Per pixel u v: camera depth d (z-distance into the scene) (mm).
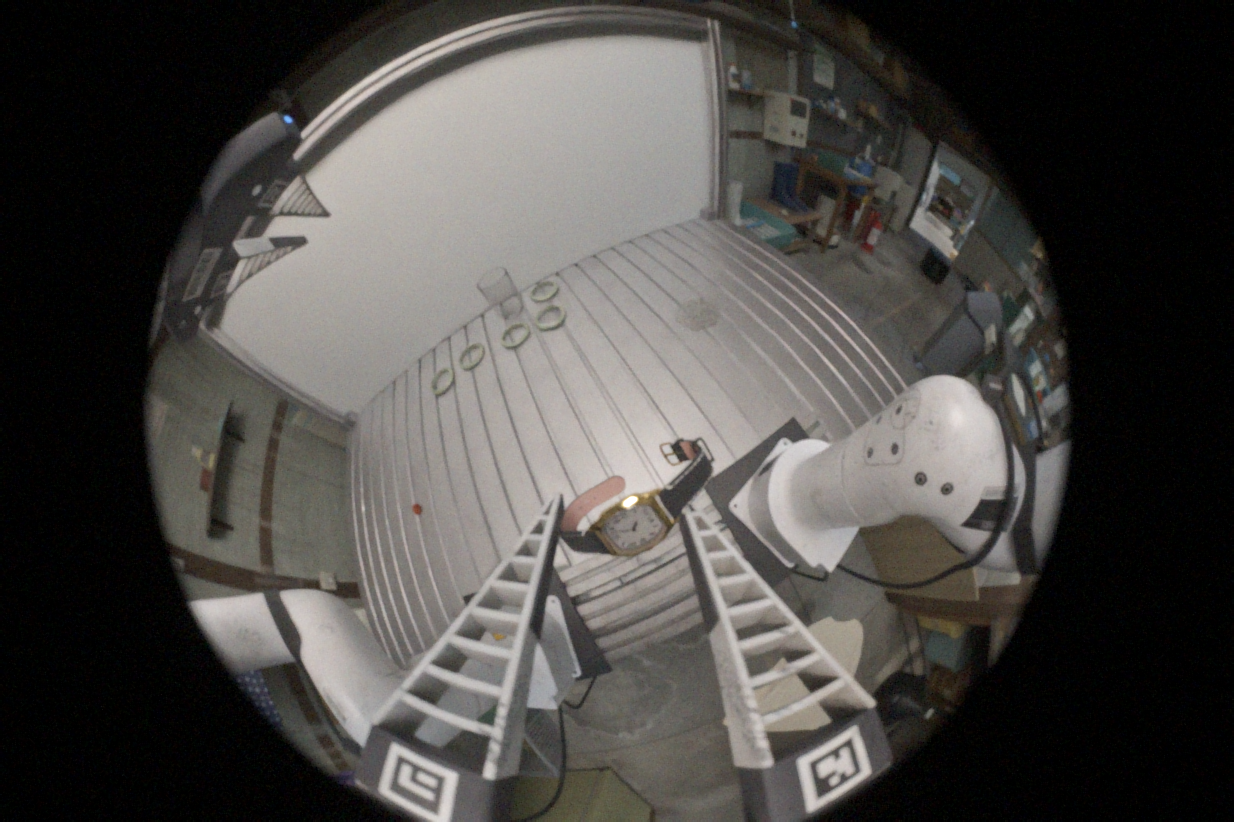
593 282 603
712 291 513
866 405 338
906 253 1450
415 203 322
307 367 387
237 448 287
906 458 72
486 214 428
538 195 447
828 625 612
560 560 346
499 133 290
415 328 545
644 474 381
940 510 50
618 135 381
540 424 451
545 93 246
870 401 338
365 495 463
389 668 75
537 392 481
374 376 561
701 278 536
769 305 474
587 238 597
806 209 1223
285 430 610
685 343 468
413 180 281
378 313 449
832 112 576
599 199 515
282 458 549
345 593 568
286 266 200
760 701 513
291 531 457
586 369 482
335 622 74
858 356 379
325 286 308
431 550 380
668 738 510
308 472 691
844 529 186
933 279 1216
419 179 287
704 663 706
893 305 1215
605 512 96
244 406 362
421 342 586
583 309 572
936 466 53
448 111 200
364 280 370
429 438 490
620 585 305
